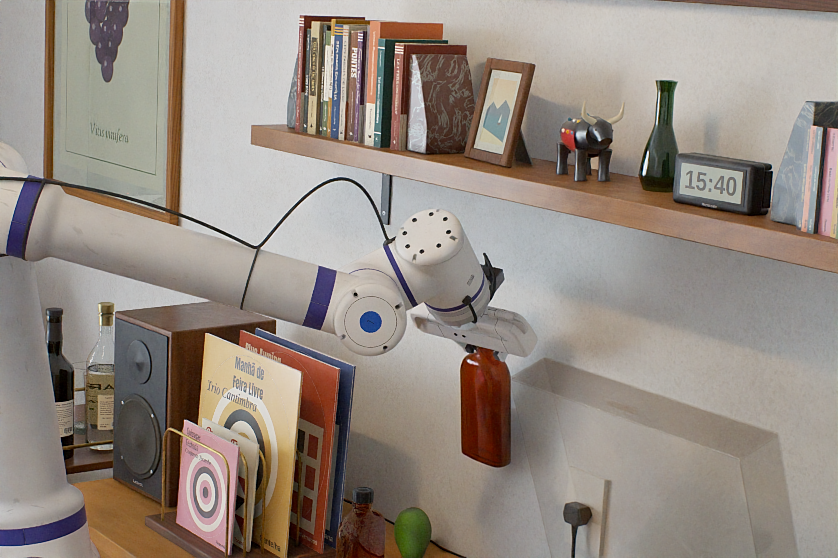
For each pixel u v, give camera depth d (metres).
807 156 1.953
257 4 3.246
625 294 2.465
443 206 2.809
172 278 2.237
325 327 2.273
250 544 2.746
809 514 2.207
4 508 2.402
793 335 2.208
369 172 2.978
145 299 3.721
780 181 2.012
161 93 3.574
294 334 3.222
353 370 2.734
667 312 2.396
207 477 2.782
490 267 2.524
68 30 3.930
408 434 2.938
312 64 2.783
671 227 2.097
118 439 3.081
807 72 2.157
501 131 2.473
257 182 3.293
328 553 2.775
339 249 3.073
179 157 3.538
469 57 2.723
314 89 2.784
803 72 2.162
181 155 3.538
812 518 2.203
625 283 2.463
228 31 3.343
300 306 2.252
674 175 2.152
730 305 2.296
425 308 2.554
